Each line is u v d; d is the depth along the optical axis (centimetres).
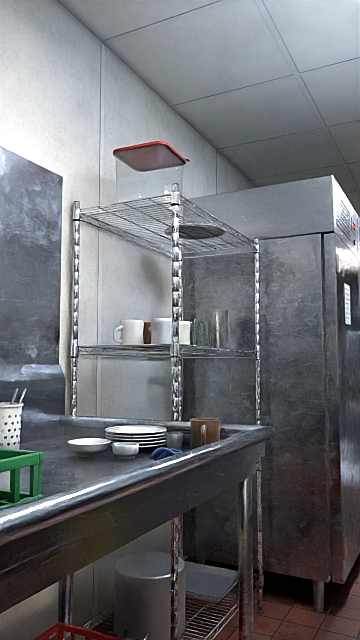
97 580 204.6
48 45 190.8
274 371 253.6
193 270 277.7
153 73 244.1
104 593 208.9
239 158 342.8
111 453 148.5
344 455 245.4
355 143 320.0
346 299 265.5
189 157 293.2
